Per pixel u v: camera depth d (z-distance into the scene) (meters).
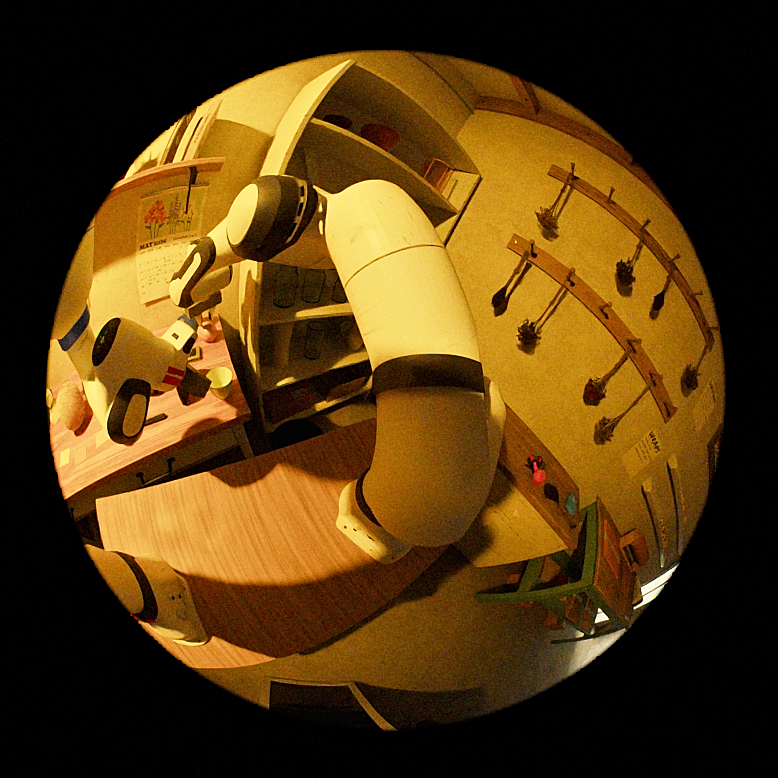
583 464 0.736
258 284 0.486
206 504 0.273
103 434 0.151
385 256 0.134
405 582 0.324
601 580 0.240
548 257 0.604
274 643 0.126
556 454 0.853
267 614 0.175
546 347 0.779
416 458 0.130
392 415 0.155
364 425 0.602
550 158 0.293
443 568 0.963
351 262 0.143
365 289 0.147
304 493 0.399
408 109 0.217
